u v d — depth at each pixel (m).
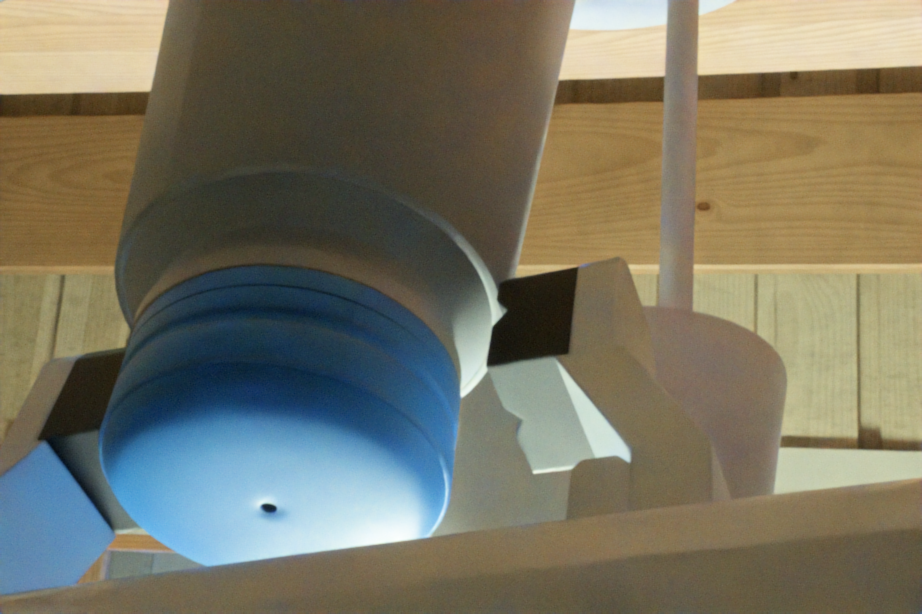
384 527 0.156
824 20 0.811
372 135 0.162
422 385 0.152
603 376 0.149
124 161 1.409
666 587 0.115
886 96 1.263
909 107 1.256
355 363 0.146
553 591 0.118
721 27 0.825
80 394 0.178
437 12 0.178
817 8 0.798
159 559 1.386
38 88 0.976
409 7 0.176
